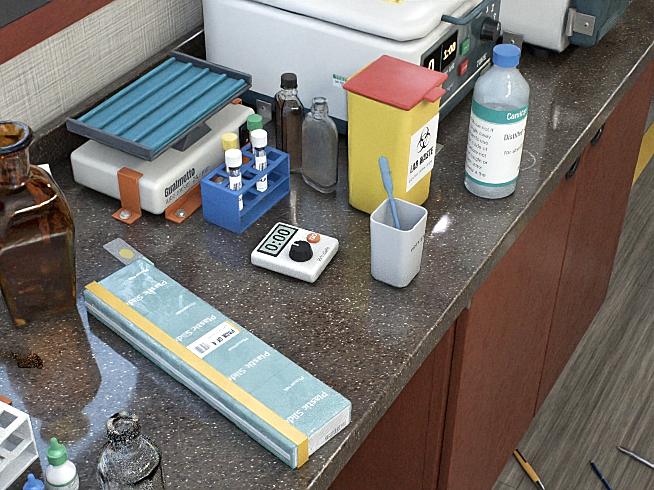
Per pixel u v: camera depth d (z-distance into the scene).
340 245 1.336
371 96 1.268
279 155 1.389
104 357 1.173
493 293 1.534
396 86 1.283
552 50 1.710
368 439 1.709
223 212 1.345
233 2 1.491
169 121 1.380
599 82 1.670
